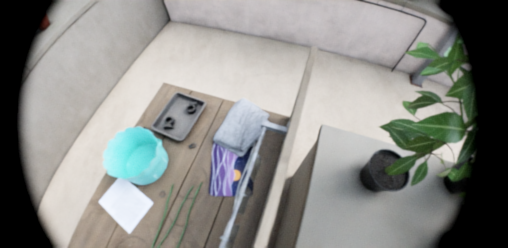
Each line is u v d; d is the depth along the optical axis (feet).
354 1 5.192
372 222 2.023
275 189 1.112
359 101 5.902
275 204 1.073
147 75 6.691
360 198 2.155
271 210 1.059
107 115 5.957
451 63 0.965
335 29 6.134
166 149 2.522
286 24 6.602
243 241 1.999
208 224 2.088
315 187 2.239
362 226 2.012
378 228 1.989
